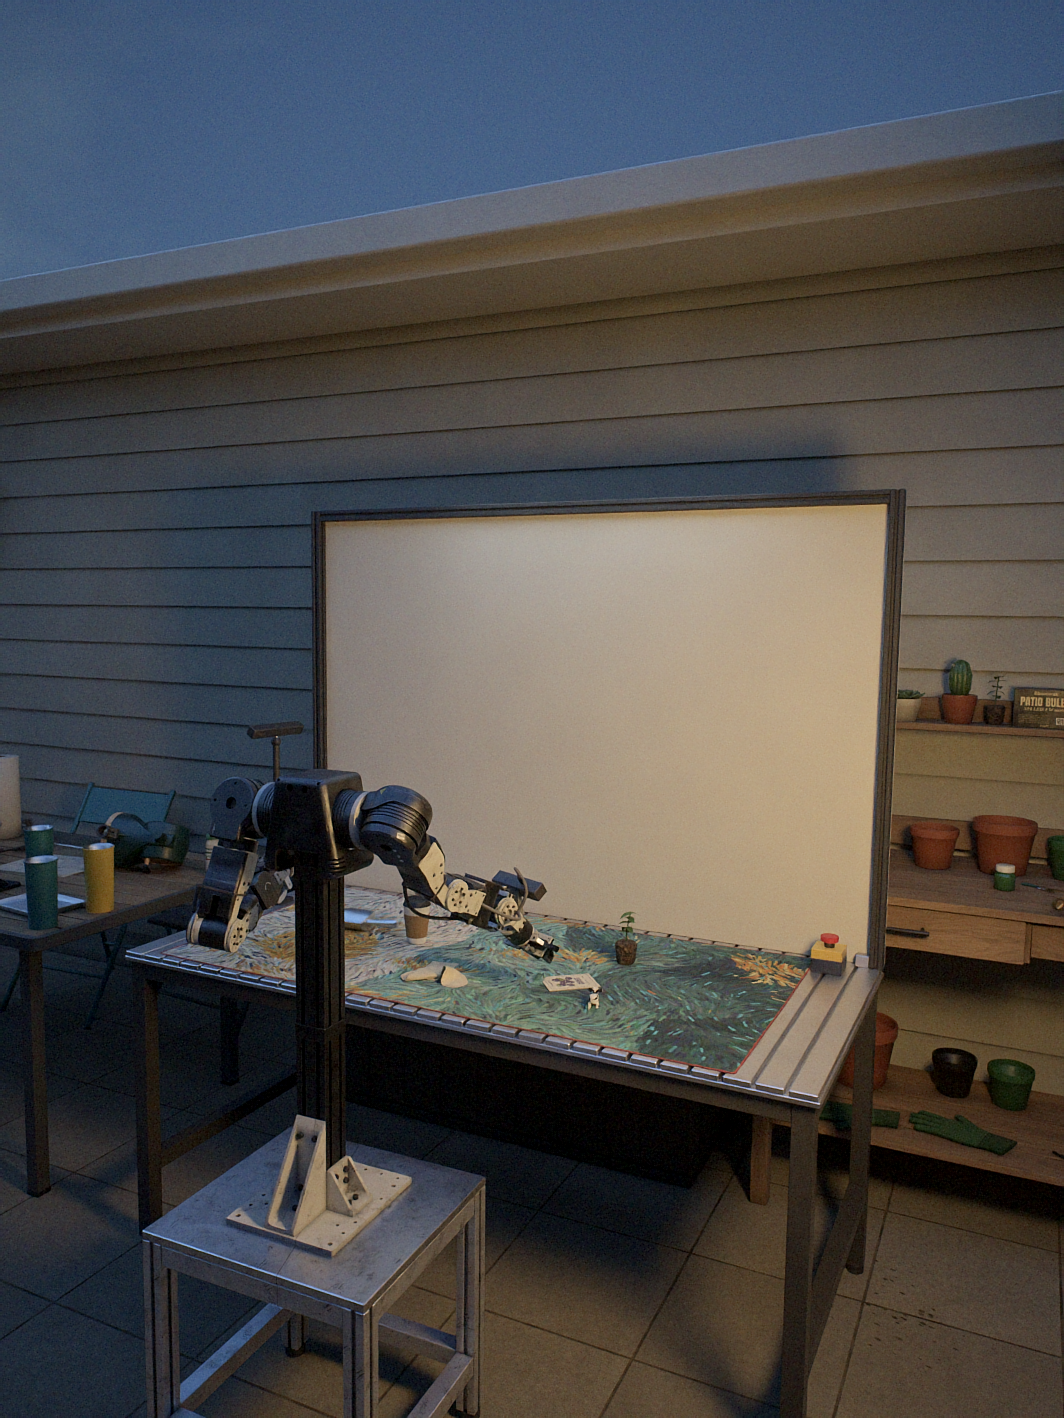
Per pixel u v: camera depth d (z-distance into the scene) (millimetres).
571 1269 2448
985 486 2884
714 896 2568
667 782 2596
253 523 3970
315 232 3126
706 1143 2897
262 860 2007
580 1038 1974
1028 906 2428
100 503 4307
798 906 2478
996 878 2570
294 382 3839
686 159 2637
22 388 4447
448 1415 1999
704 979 2301
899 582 2289
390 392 3676
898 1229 2624
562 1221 2640
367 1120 3149
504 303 3355
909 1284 2409
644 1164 2847
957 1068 2790
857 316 2990
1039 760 2885
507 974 2317
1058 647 2842
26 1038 2680
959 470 2911
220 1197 1880
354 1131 3082
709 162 2612
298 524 3885
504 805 2805
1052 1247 2558
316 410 3812
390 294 3275
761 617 2459
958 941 2450
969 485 2901
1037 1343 2218
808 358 3061
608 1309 2309
